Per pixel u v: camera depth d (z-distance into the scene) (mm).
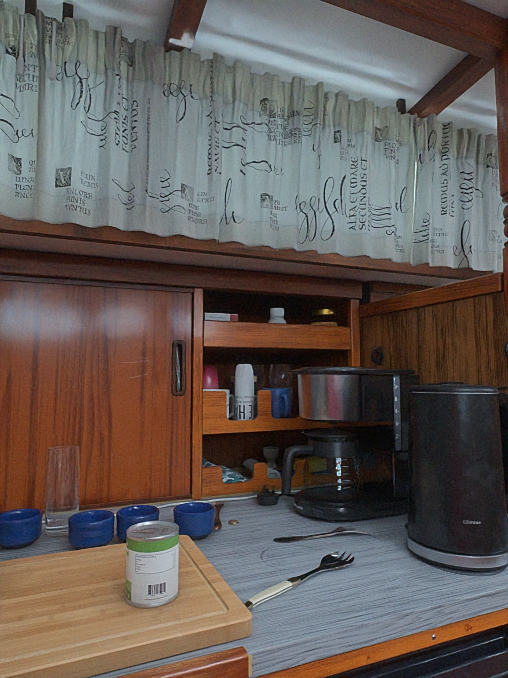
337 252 991
